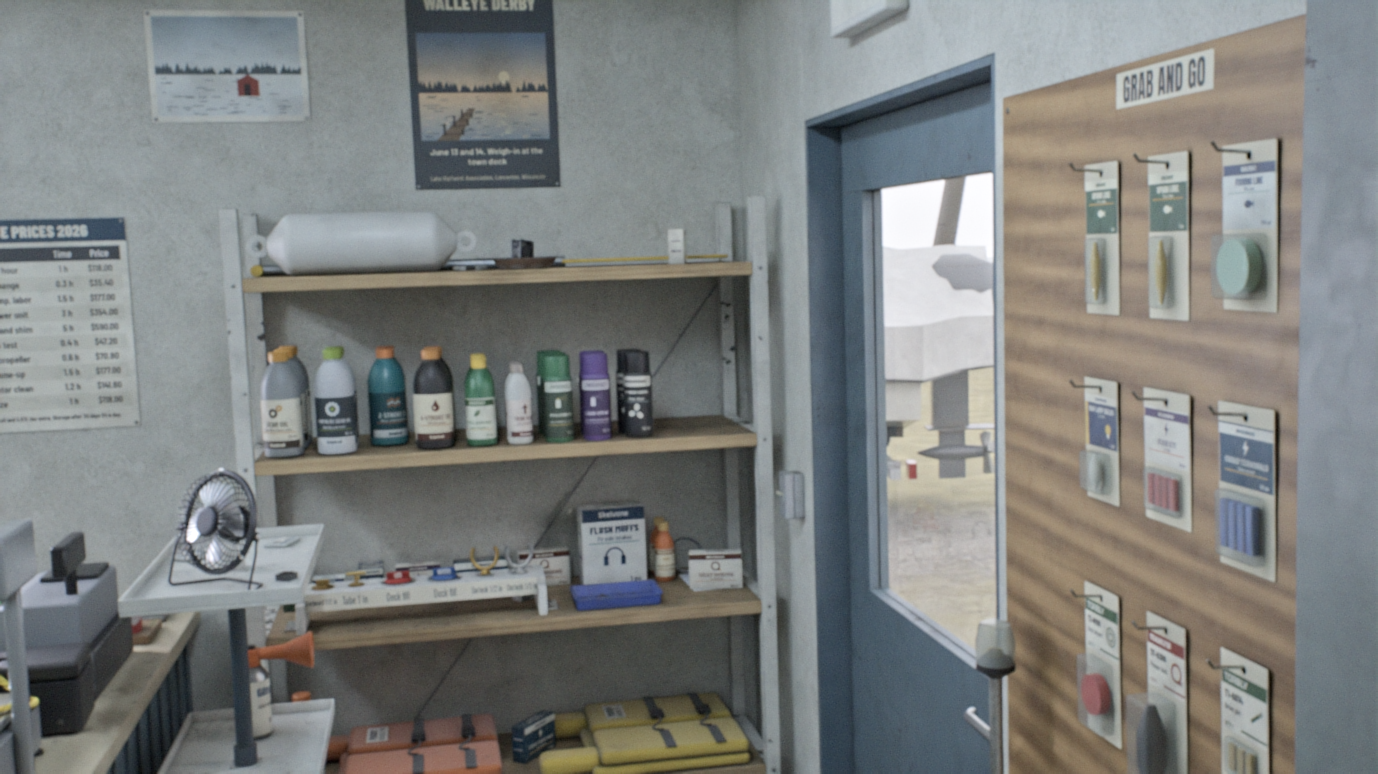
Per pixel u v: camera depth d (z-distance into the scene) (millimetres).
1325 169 1102
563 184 3492
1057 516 1829
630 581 3371
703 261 3579
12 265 3268
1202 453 1480
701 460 3630
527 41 3438
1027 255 1878
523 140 3460
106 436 3347
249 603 2411
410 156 3415
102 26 3257
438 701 3561
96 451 3346
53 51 3243
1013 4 1917
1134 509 1629
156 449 3371
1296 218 1304
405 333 3455
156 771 2922
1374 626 1074
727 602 3259
